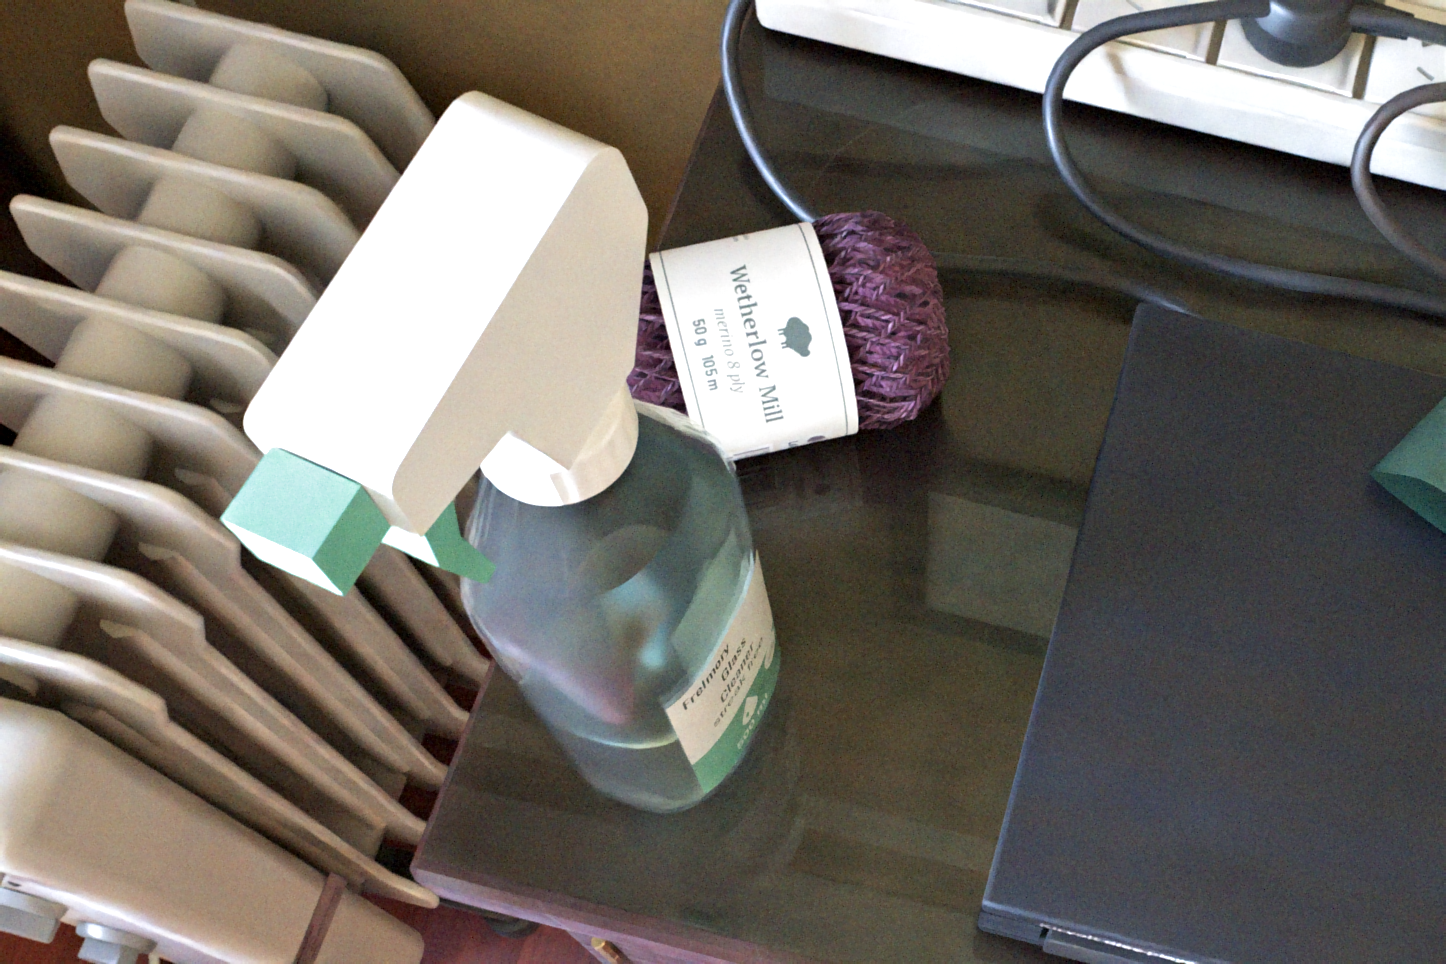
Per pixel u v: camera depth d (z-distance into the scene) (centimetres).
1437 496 50.2
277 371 26.0
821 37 59.8
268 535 25.4
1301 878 45.8
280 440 25.8
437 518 28.9
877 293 49.8
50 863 67.4
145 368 74.2
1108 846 45.8
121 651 80.7
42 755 65.7
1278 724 47.4
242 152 78.1
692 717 43.2
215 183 76.7
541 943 125.1
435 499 27.2
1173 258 57.6
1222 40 58.5
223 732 94.3
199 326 73.1
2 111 104.8
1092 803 46.2
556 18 82.5
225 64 79.6
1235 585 48.8
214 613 83.0
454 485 27.7
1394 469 49.4
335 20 87.2
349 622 96.5
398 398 25.9
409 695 109.0
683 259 50.0
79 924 86.4
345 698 96.9
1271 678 47.9
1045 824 45.9
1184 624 48.3
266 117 77.9
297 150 80.0
